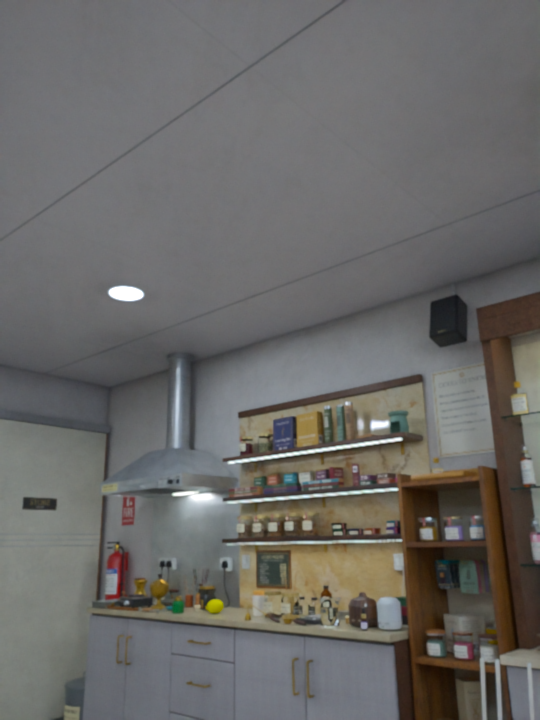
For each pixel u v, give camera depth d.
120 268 2.991
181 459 3.846
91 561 4.669
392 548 3.132
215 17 1.589
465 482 2.633
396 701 2.484
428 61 1.744
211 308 3.506
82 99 1.870
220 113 1.936
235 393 4.149
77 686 4.026
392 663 2.520
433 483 2.688
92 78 1.788
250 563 3.738
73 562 4.560
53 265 2.950
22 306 3.439
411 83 1.824
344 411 3.503
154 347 4.170
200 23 1.606
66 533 4.564
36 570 4.343
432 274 3.109
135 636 3.601
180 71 1.765
